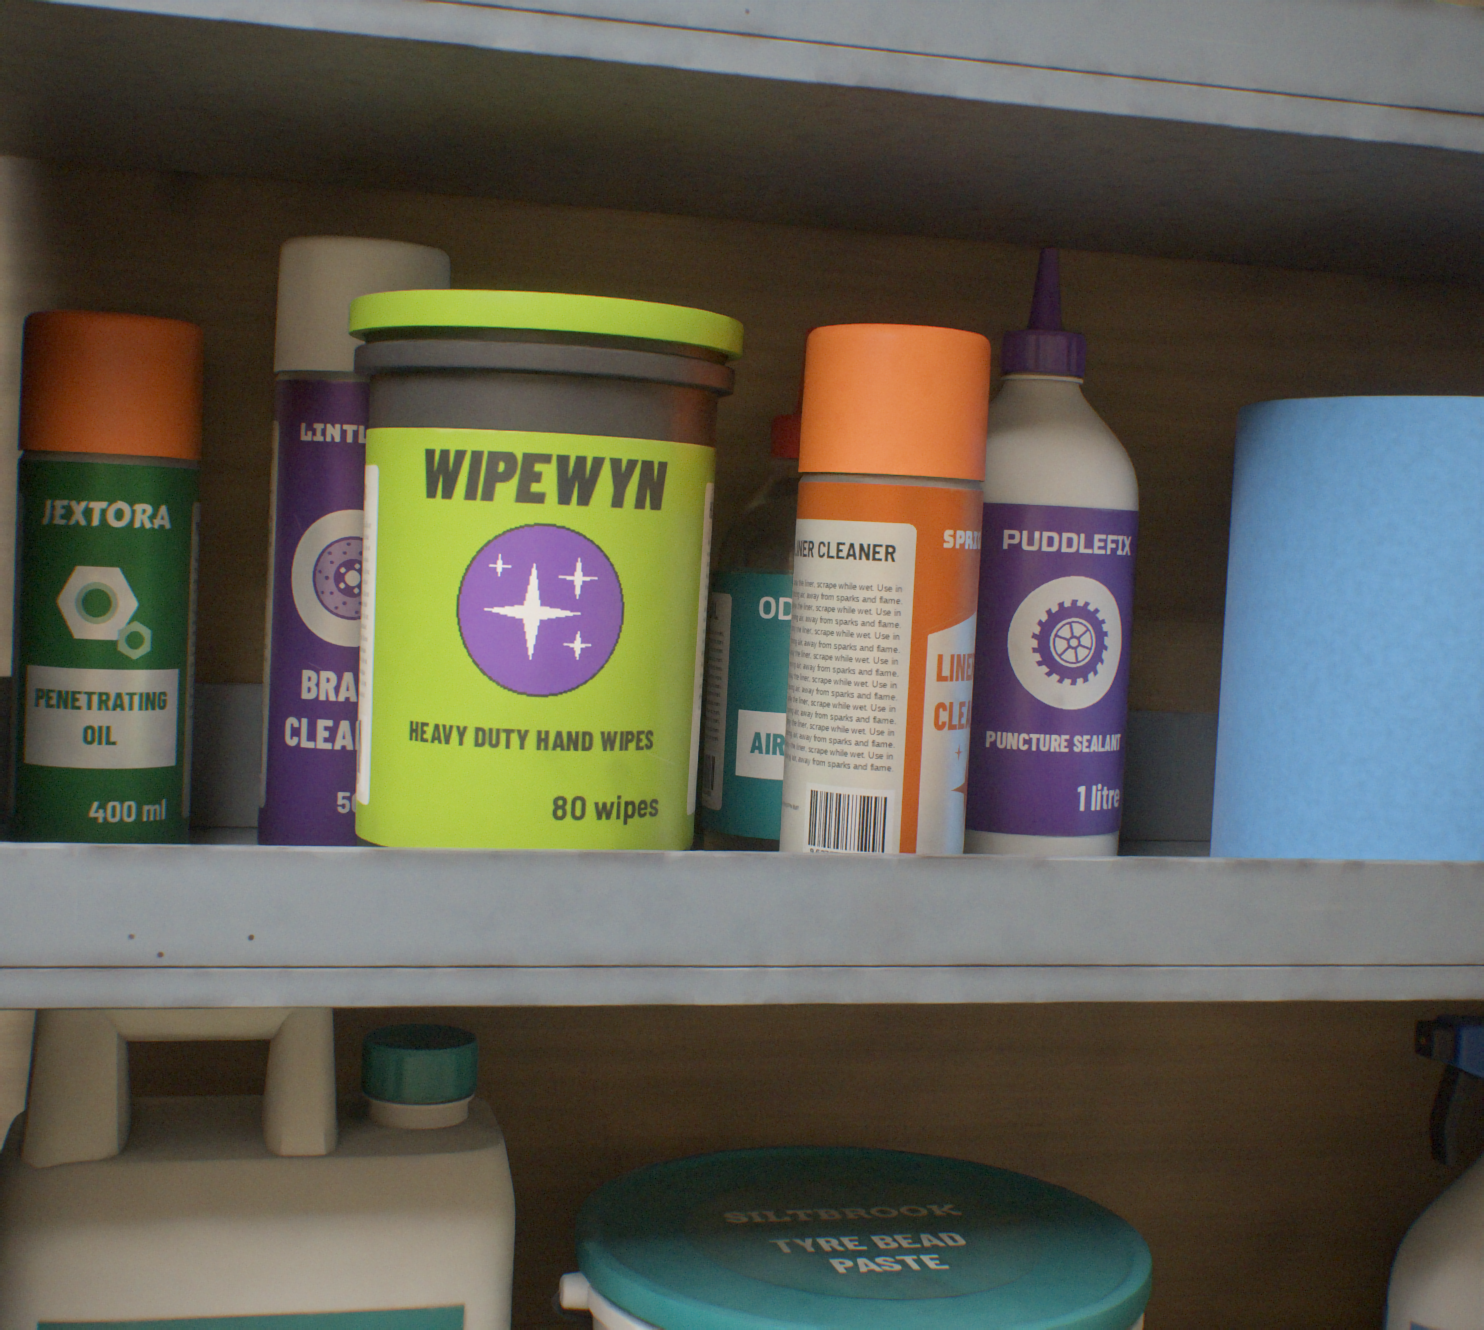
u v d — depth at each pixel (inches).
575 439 26.05
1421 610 29.93
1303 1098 41.60
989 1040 39.80
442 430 26.21
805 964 25.38
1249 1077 41.25
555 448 26.01
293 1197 29.41
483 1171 30.41
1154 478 39.01
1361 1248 42.41
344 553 30.32
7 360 33.97
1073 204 32.34
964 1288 30.03
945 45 25.01
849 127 27.18
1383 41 26.38
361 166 32.14
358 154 31.08
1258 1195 41.67
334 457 30.24
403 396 26.62
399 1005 24.23
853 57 24.75
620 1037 38.05
